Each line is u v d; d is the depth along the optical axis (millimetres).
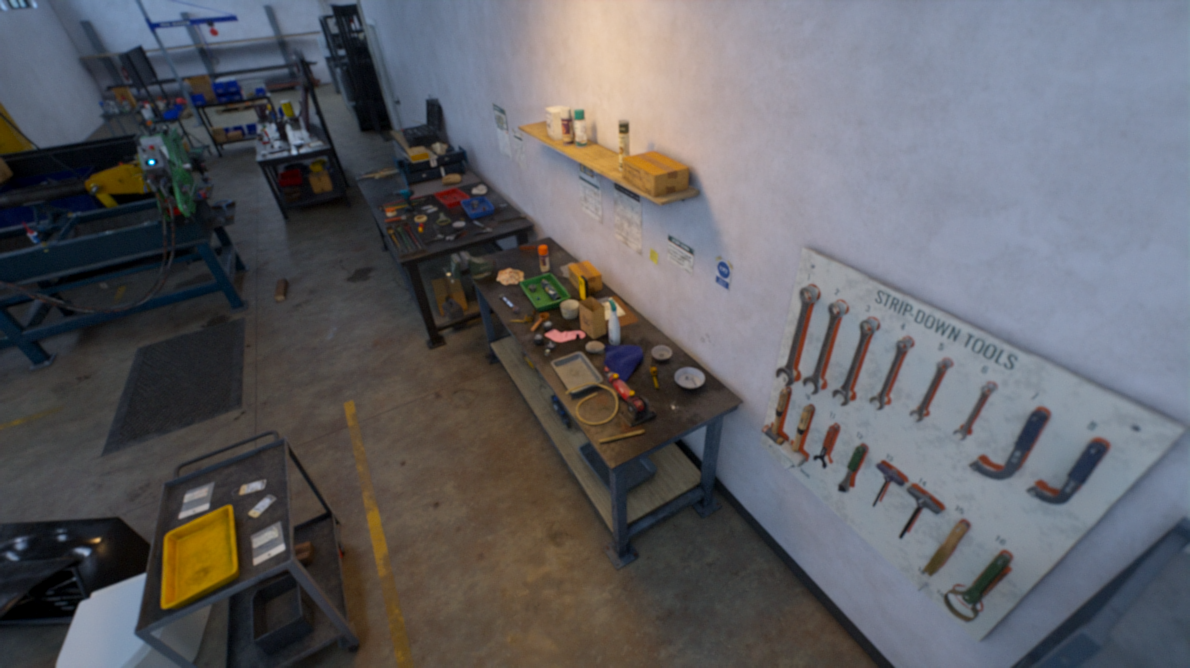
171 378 4206
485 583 2638
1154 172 976
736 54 1780
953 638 1806
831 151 1578
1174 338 1030
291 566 1887
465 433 3508
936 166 1321
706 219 2241
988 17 1121
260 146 6909
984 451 1433
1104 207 1057
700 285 2455
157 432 3681
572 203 3480
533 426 3523
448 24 4576
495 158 4691
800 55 1560
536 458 3291
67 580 2506
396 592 2627
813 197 1696
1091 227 1086
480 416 3633
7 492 3324
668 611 2471
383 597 2609
